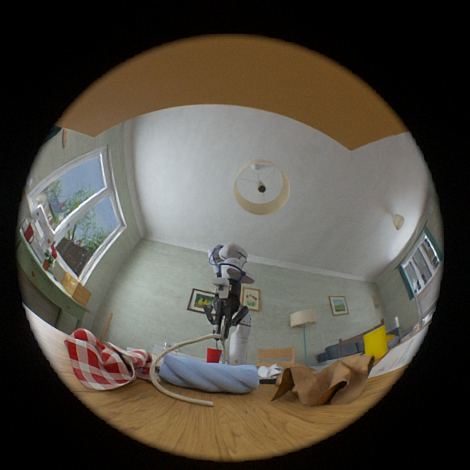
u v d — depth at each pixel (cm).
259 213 79.8
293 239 189.8
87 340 7.4
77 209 70.9
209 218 182.5
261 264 224.2
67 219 58.7
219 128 98.8
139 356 14.0
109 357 8.1
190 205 170.3
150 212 183.4
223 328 27.9
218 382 16.0
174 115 85.3
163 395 9.0
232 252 49.8
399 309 108.2
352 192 116.3
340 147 83.4
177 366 16.8
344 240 173.2
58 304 27.3
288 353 99.0
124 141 94.1
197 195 158.9
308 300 184.8
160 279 170.0
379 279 231.8
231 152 117.6
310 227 169.8
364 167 85.5
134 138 98.9
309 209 150.9
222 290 32.0
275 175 129.5
